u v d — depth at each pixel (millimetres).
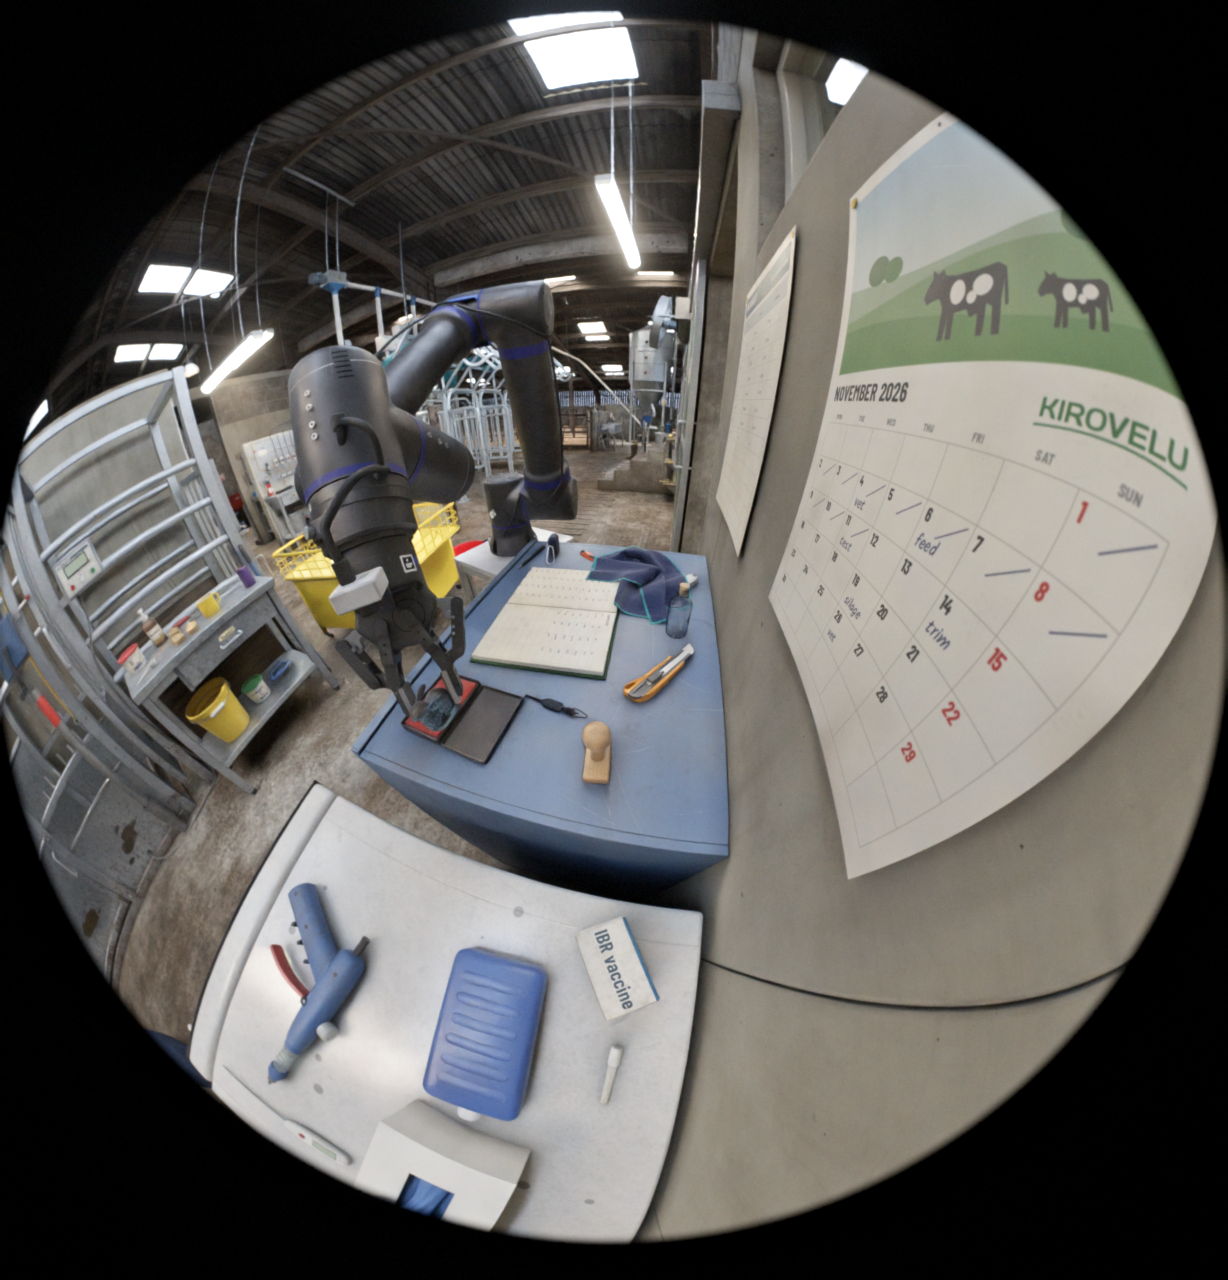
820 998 78
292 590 2389
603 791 323
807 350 195
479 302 455
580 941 183
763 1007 111
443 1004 151
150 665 488
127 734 426
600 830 288
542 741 371
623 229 1368
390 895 242
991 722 55
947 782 66
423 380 402
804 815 161
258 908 175
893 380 97
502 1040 133
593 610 571
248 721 953
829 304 143
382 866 265
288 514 2965
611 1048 144
